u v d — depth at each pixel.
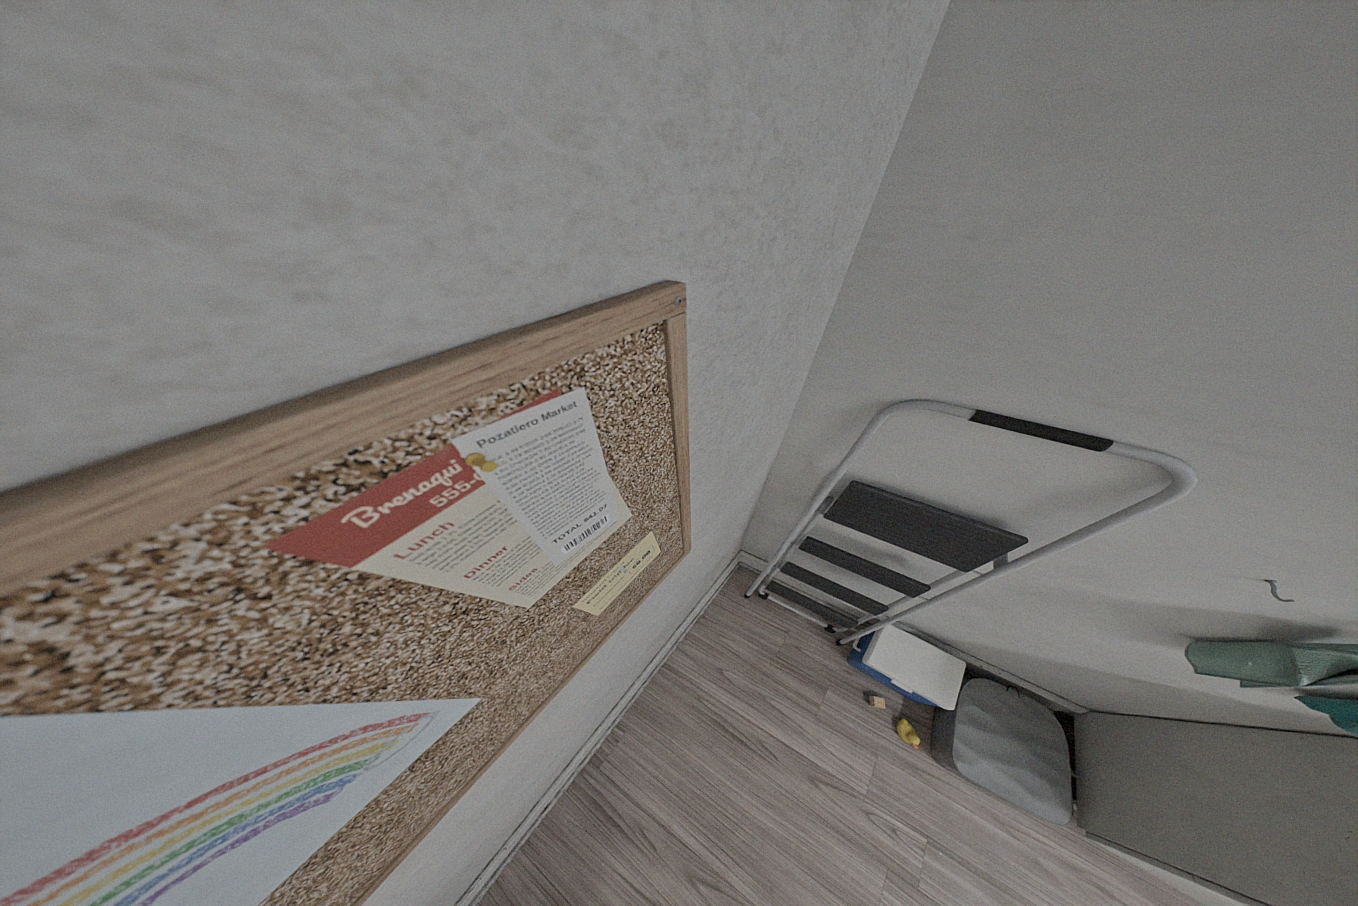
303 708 0.168
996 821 1.089
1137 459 0.501
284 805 0.195
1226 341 0.382
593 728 1.103
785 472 0.994
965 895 0.981
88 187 0.070
